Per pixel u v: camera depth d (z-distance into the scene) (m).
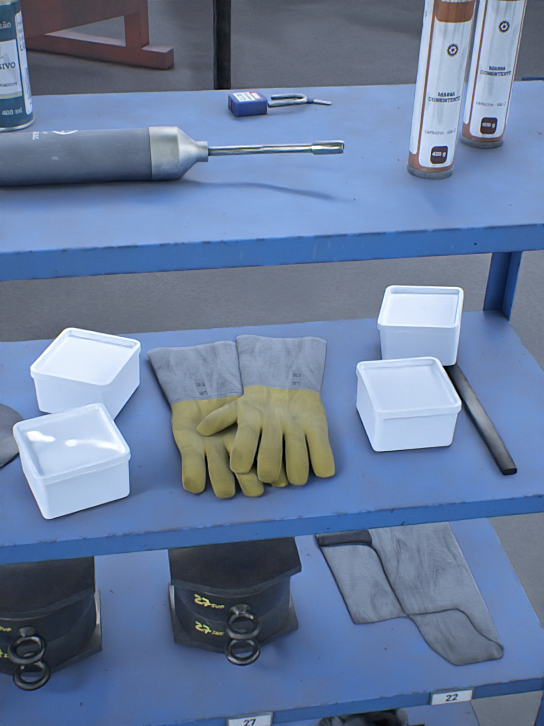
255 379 1.391
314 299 3.434
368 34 6.145
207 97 1.301
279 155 1.143
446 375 1.320
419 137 1.077
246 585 1.405
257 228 0.986
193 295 3.437
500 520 2.531
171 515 1.188
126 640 1.494
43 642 1.359
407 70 5.570
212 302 3.401
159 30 6.110
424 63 1.035
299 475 1.230
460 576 1.613
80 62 5.550
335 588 1.591
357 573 1.616
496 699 2.077
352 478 1.252
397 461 1.282
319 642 1.499
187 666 1.457
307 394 1.374
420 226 0.998
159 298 3.415
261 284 3.513
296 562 1.444
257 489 1.214
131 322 3.281
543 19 6.532
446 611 1.554
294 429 1.278
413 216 1.017
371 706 1.428
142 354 1.475
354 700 1.415
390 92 1.334
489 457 1.294
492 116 1.152
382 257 1.002
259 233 0.977
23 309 3.333
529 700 2.077
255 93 1.261
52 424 1.224
